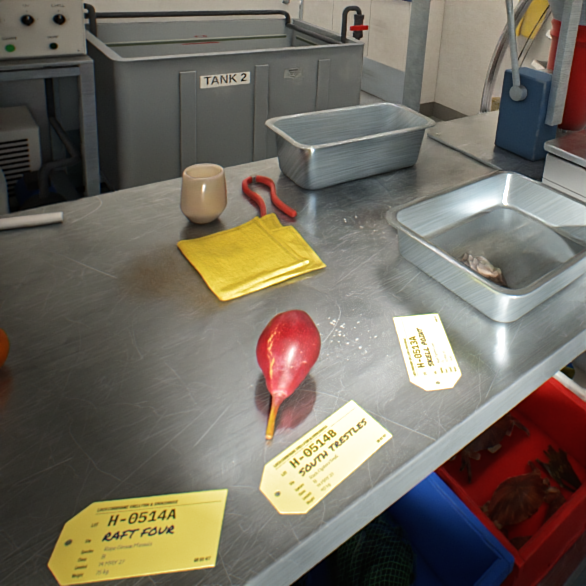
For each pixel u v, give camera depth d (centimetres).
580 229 94.8
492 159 124.5
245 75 227.3
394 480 51.3
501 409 62.4
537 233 96.1
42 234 81.0
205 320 67.5
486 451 130.9
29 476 47.4
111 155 211.2
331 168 102.9
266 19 299.8
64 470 48.2
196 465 49.9
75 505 45.5
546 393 135.8
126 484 47.6
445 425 56.7
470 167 120.9
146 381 58.0
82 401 54.9
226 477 49.1
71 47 186.4
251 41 296.0
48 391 55.6
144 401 55.7
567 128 142.7
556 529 101.1
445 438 55.6
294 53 240.4
